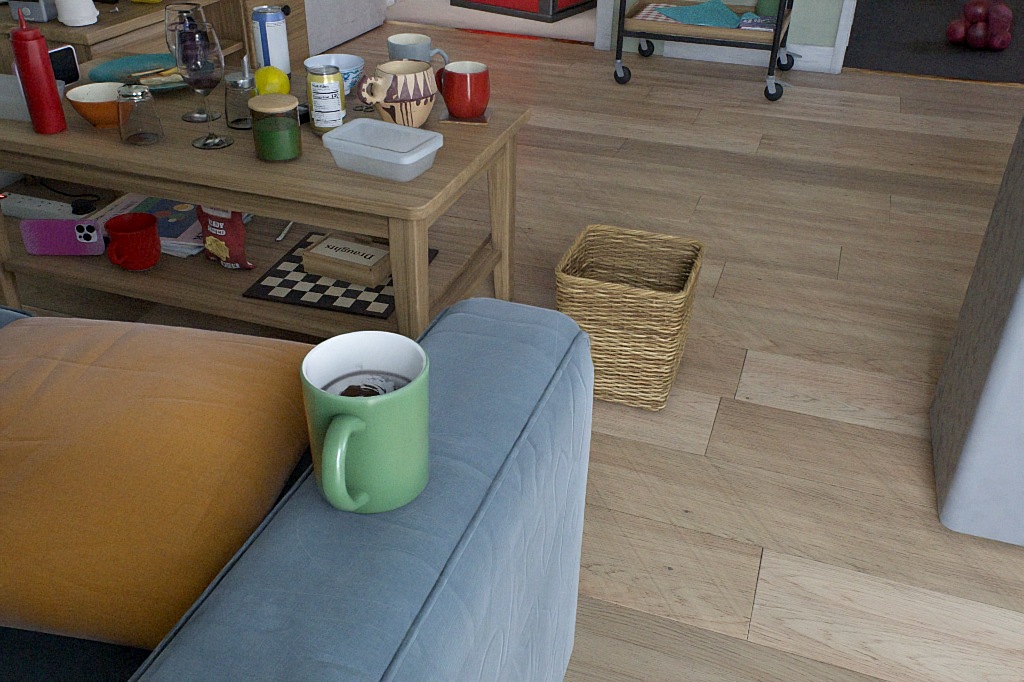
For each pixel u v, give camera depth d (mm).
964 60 3802
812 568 1418
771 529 1488
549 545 811
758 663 1269
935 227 2457
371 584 573
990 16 3870
